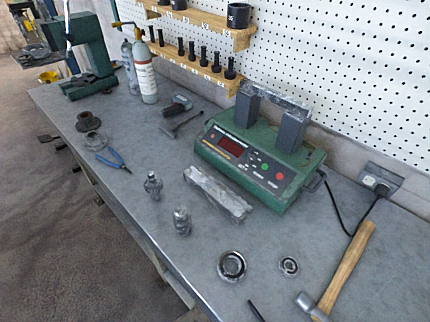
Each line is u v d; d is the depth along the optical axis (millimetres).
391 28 498
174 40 1034
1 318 1215
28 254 1454
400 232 634
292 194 623
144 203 684
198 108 1048
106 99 1088
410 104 541
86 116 937
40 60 1479
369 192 729
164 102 1079
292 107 613
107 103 1064
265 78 790
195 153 839
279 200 628
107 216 1656
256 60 780
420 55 487
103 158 797
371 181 674
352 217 664
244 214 639
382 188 643
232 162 716
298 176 635
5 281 1341
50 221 1619
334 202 693
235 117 769
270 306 504
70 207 1702
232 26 681
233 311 495
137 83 1086
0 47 3642
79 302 1275
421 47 480
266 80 791
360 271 559
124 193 708
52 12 1451
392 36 504
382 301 515
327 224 647
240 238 613
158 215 656
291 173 643
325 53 616
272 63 743
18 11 1339
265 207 682
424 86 508
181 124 961
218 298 512
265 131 761
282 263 557
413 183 646
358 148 707
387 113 584
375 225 648
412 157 593
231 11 658
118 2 1205
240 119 756
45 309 1248
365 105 610
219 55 826
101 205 1720
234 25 677
